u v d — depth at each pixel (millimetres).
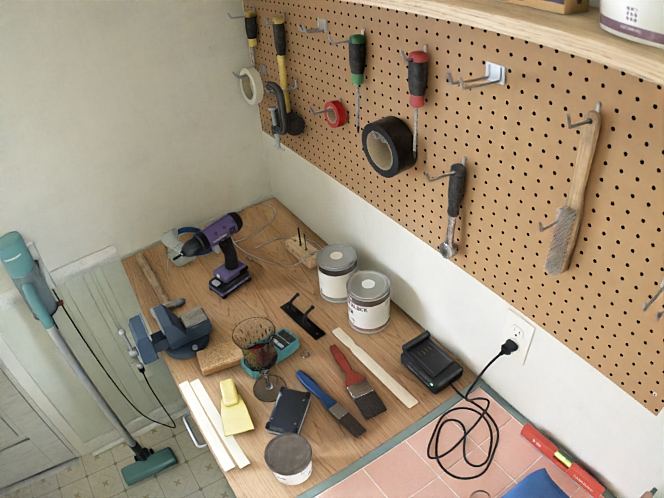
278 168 1611
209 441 968
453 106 766
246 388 1082
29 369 1503
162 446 1902
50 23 1053
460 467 877
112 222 1457
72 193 1331
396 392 1039
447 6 464
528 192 700
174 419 2017
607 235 596
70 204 1343
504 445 903
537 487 803
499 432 930
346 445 945
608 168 556
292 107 1283
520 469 852
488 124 716
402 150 877
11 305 1354
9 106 1094
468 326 1020
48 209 1306
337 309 1270
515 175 710
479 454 895
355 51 881
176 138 1447
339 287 1255
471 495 822
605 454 759
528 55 593
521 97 636
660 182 493
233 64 1428
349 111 1049
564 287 705
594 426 768
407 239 1100
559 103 584
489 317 943
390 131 872
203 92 1421
